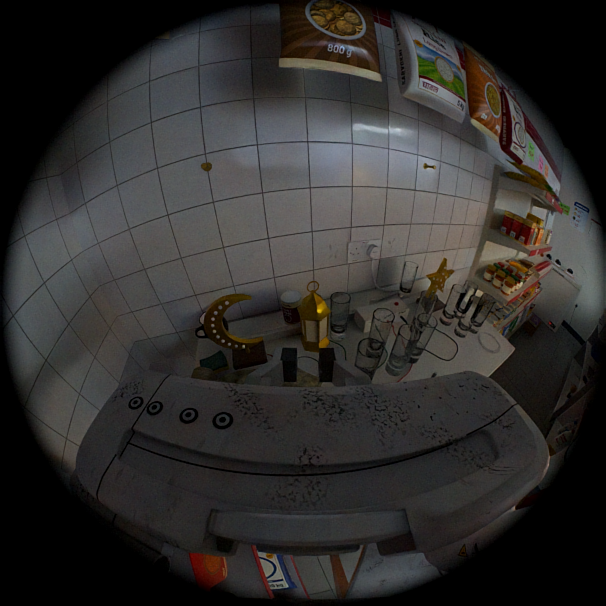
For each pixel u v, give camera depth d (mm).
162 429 53
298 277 743
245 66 274
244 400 73
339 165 539
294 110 401
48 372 195
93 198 329
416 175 614
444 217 769
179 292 626
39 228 182
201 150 401
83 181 280
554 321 1378
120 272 500
